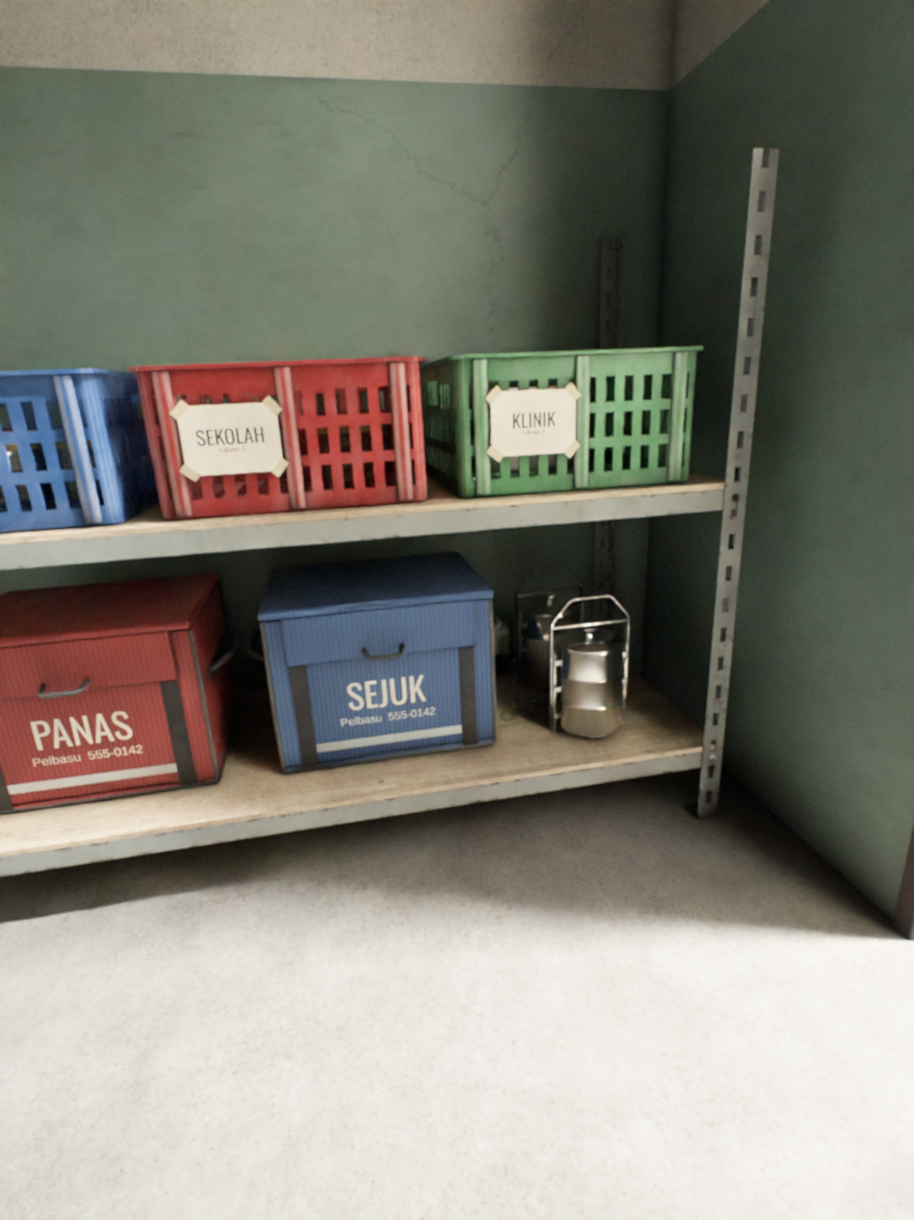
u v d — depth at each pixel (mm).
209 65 1082
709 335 1181
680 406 927
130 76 1066
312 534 862
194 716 1006
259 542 852
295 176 1151
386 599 1002
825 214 890
